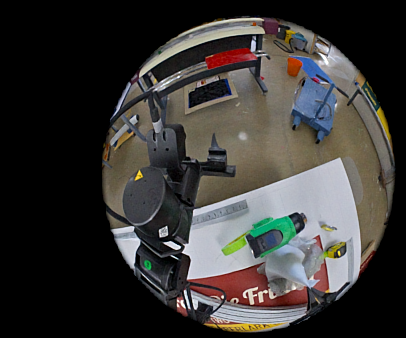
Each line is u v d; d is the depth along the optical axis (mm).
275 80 1863
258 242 306
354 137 1628
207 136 1586
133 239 461
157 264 111
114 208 1306
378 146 1490
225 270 472
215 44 1098
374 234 1220
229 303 409
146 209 94
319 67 2091
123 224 1258
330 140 1593
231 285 451
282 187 561
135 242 474
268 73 1913
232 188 1430
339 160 595
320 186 561
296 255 356
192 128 1620
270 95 1764
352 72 2356
